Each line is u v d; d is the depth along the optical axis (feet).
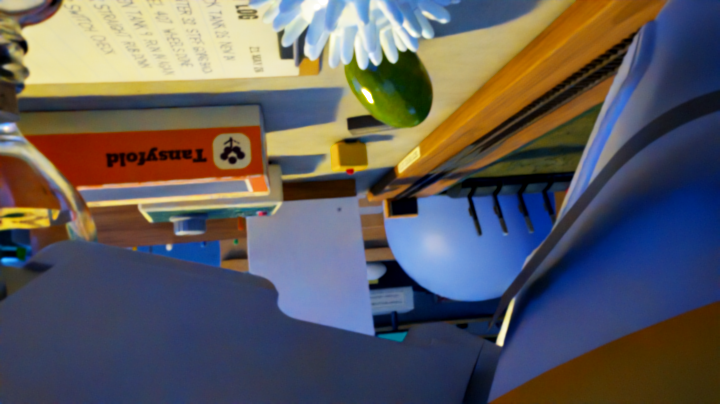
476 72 1.494
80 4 0.988
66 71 1.254
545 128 1.906
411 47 0.644
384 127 1.784
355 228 2.751
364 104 1.192
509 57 1.414
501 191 3.199
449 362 0.173
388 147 2.238
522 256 4.835
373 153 2.321
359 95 1.178
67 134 1.525
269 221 2.707
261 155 1.564
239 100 1.547
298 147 2.114
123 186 1.540
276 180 2.267
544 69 1.341
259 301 0.183
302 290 2.628
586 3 1.117
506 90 1.467
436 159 2.245
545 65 1.316
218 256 12.781
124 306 0.173
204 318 0.173
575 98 1.574
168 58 1.216
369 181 2.966
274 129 1.851
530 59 1.329
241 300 0.182
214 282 0.188
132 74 1.289
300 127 1.852
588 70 1.362
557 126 1.982
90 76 1.287
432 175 2.541
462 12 1.150
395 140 2.136
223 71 1.304
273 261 2.652
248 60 1.253
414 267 5.098
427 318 13.219
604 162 0.171
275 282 2.624
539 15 1.203
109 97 1.461
